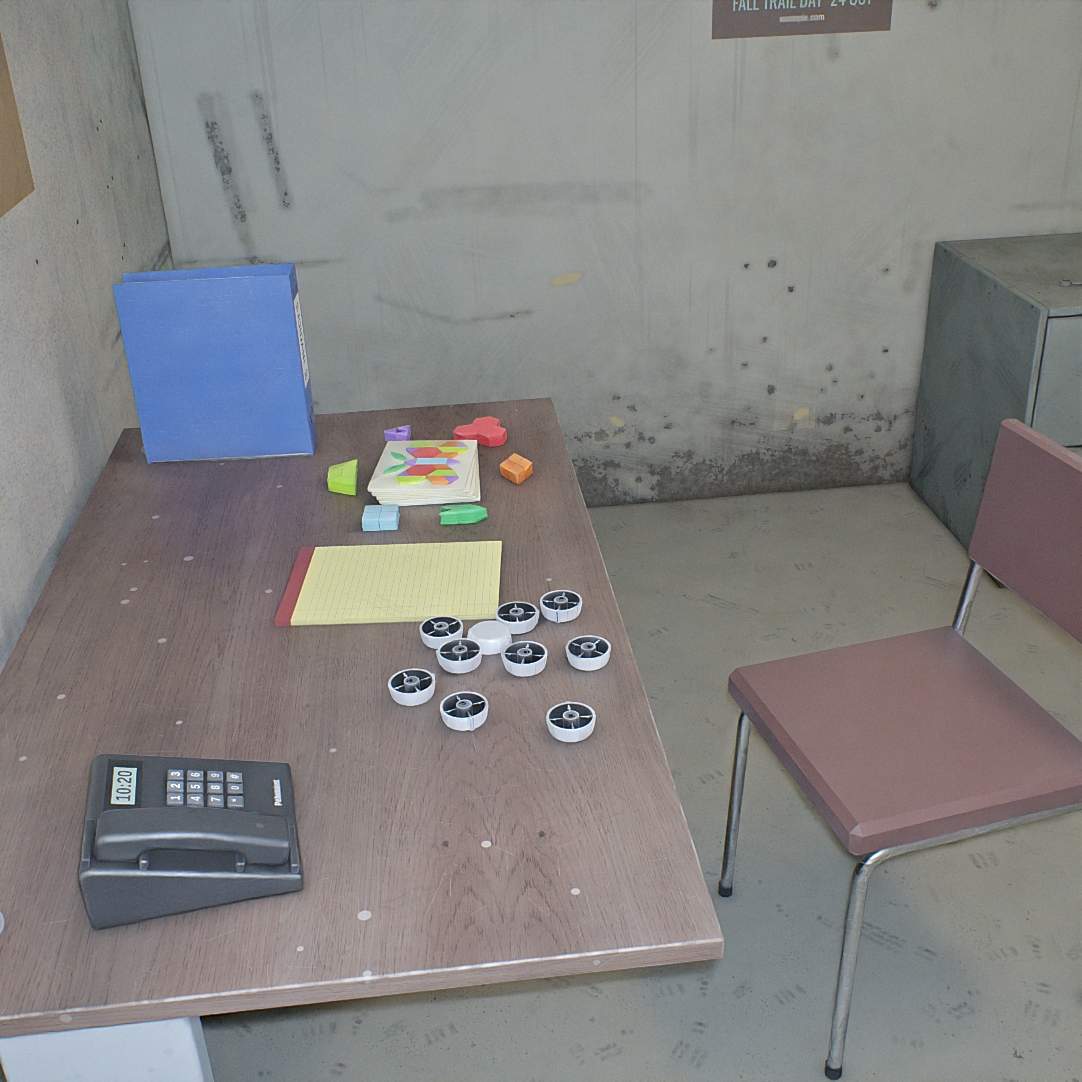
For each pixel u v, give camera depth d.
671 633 2.988
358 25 2.962
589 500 3.600
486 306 3.306
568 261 3.275
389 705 1.494
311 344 3.302
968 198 3.314
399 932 1.167
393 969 1.127
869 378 3.520
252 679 1.555
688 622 3.029
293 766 1.396
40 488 1.971
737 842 2.330
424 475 2.010
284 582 1.773
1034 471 1.856
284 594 1.725
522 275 3.279
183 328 2.059
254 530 1.923
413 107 3.059
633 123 3.133
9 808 1.349
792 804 2.420
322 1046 1.950
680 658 2.890
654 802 1.319
